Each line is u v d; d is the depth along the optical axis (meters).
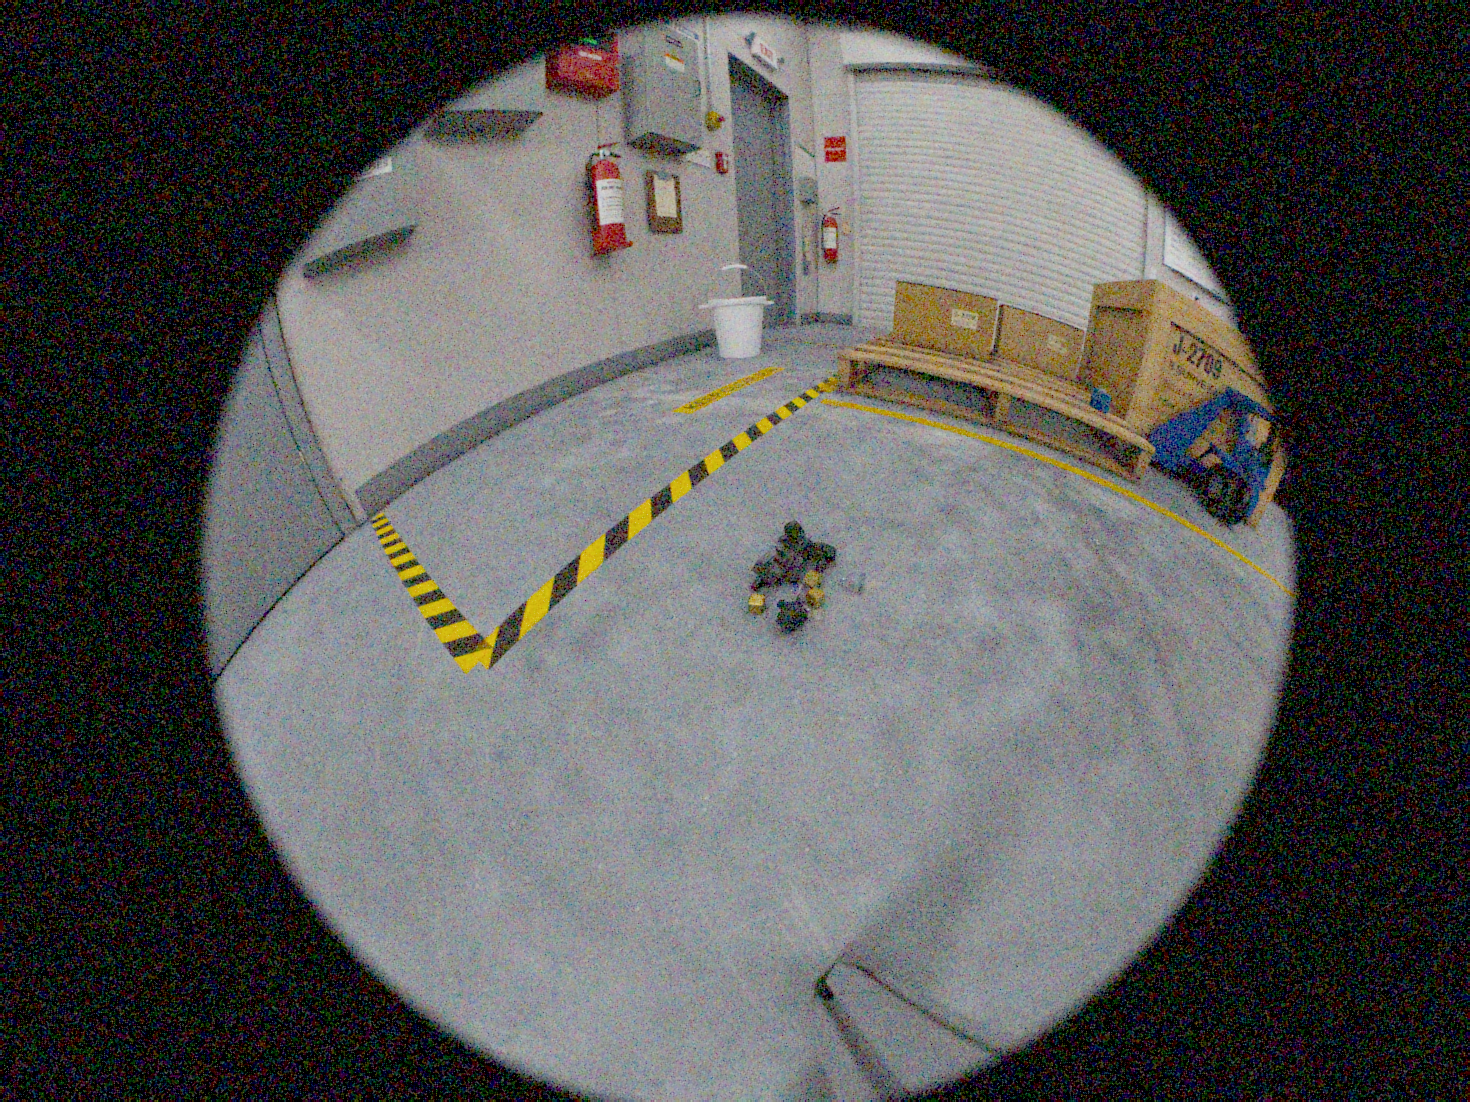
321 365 0.416
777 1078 0.084
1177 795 0.160
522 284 0.860
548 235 0.832
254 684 0.262
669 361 1.580
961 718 0.296
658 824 0.246
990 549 0.472
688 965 0.160
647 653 0.375
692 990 0.144
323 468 0.519
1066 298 1.652
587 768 0.280
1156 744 0.213
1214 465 0.528
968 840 0.212
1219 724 0.184
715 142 1.123
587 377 1.273
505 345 0.921
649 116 0.690
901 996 0.093
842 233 2.305
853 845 0.226
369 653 0.360
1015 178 1.234
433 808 0.226
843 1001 0.097
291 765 0.194
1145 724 0.235
